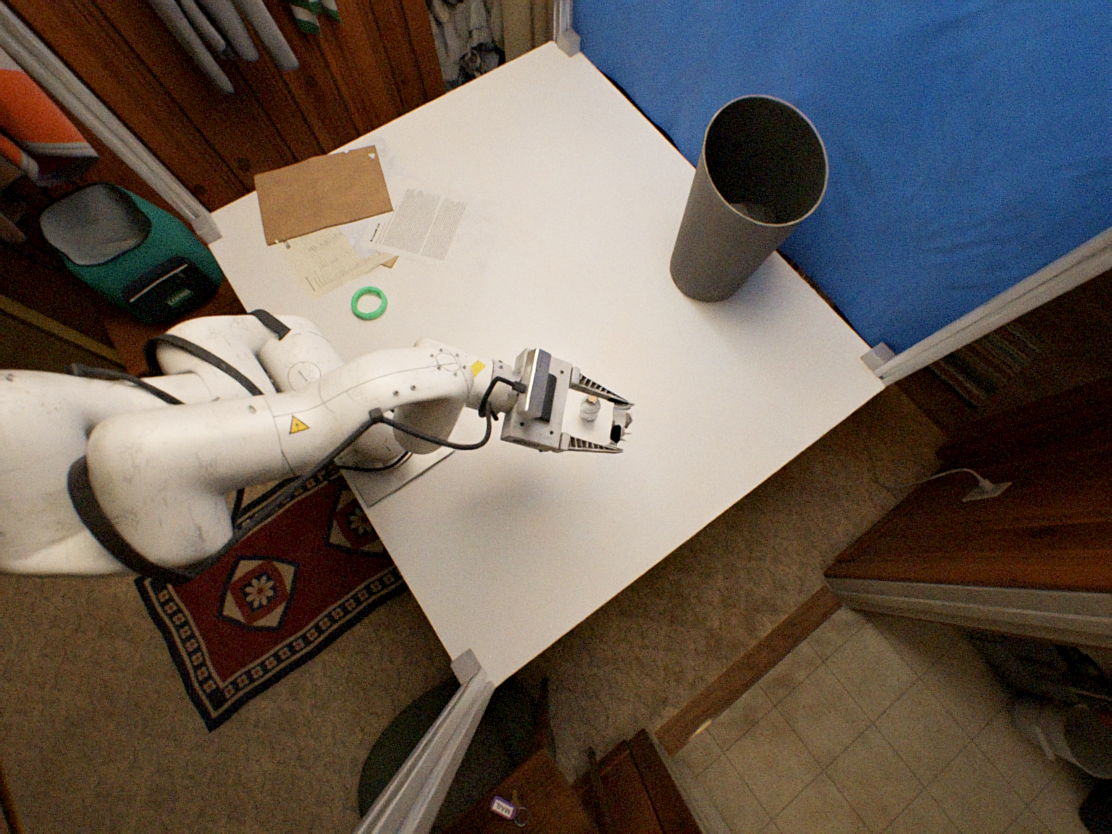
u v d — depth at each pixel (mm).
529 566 846
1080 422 1277
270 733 1478
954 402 1805
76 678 1518
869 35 671
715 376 952
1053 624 903
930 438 1764
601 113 1146
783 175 839
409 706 1450
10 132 889
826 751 1474
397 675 1527
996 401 1807
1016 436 1450
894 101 696
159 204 1350
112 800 1425
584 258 1029
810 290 1010
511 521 868
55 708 1494
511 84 1170
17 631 1557
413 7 1336
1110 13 487
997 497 1292
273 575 1605
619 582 839
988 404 1804
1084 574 839
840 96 751
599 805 1106
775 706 1508
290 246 1031
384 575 1605
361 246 1028
